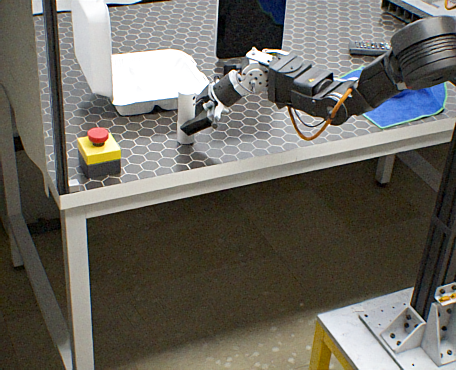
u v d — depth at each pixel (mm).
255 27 2030
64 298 2499
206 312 2484
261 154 1701
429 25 1271
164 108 1823
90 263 2639
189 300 2524
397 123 1834
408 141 1873
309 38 2185
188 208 2912
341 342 1752
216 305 2512
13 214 2463
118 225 2809
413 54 1283
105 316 2446
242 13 1997
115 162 1598
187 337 2394
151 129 1757
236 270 2652
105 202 1609
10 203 2437
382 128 1813
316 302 2549
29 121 1579
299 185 3070
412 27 1278
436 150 3332
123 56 1938
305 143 1746
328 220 2901
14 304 2466
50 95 1432
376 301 1864
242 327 2441
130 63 1942
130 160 1654
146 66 1956
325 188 3063
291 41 2163
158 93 1885
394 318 1746
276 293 2572
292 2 2384
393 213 2958
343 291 2598
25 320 2414
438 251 1613
